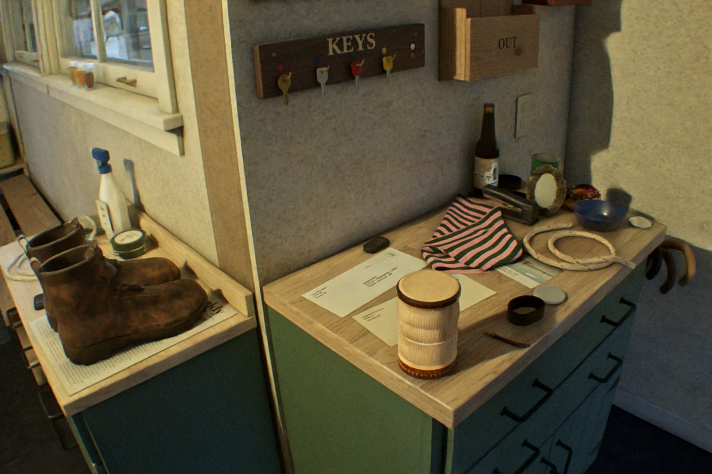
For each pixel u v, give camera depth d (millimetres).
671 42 1343
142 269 1089
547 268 1047
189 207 1162
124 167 1449
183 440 1036
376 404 868
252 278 1032
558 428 1146
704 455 1597
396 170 1190
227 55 850
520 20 1195
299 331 981
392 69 1066
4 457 1635
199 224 1148
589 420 1306
